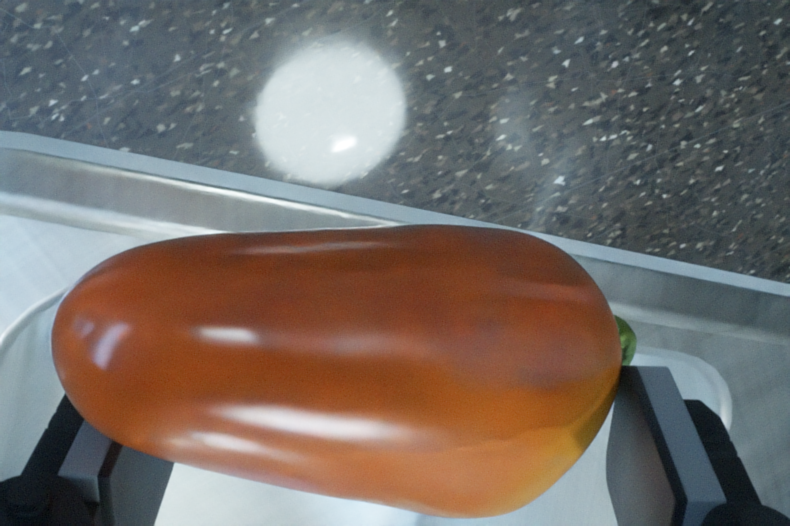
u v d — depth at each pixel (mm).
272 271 125
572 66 290
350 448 131
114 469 125
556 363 144
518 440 143
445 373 133
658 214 327
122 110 263
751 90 310
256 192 284
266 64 267
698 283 344
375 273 132
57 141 262
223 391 119
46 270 279
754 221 340
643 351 356
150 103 264
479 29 277
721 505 121
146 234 279
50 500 116
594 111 300
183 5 252
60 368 119
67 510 115
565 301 149
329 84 274
